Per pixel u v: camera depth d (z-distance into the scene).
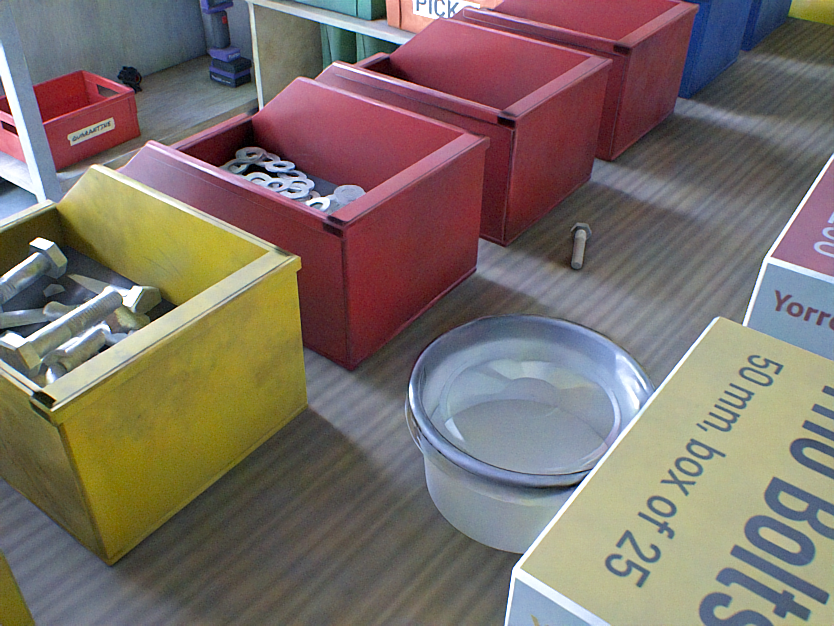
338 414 0.357
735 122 0.602
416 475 0.330
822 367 0.194
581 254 0.450
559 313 0.417
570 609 0.144
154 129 2.282
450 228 0.402
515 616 0.155
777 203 0.509
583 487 0.164
